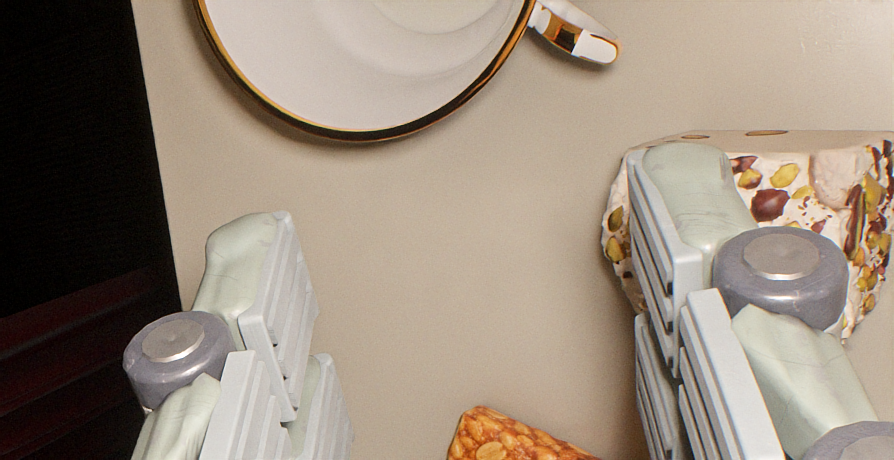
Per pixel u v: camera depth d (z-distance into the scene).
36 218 1.719
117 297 1.082
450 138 0.280
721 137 0.211
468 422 0.297
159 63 0.343
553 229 0.269
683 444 0.122
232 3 0.255
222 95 0.330
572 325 0.275
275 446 0.126
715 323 0.095
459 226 0.289
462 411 0.312
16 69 1.616
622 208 0.205
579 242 0.265
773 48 0.210
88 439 1.085
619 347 0.267
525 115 0.262
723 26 0.216
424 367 0.316
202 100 0.337
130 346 0.130
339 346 0.336
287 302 0.138
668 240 0.107
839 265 0.092
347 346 0.334
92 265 1.666
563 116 0.254
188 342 0.125
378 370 0.329
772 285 0.094
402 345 0.319
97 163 1.571
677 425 0.122
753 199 0.183
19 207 1.738
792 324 0.092
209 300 0.133
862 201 0.178
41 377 1.012
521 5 0.199
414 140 0.288
